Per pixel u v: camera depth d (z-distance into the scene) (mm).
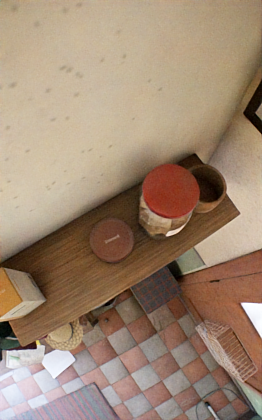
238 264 748
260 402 1346
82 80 199
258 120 388
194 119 385
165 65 235
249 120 406
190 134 430
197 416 1714
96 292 436
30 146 237
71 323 1566
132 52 198
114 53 189
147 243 465
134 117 295
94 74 200
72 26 145
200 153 552
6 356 1479
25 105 188
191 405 1756
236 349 1319
